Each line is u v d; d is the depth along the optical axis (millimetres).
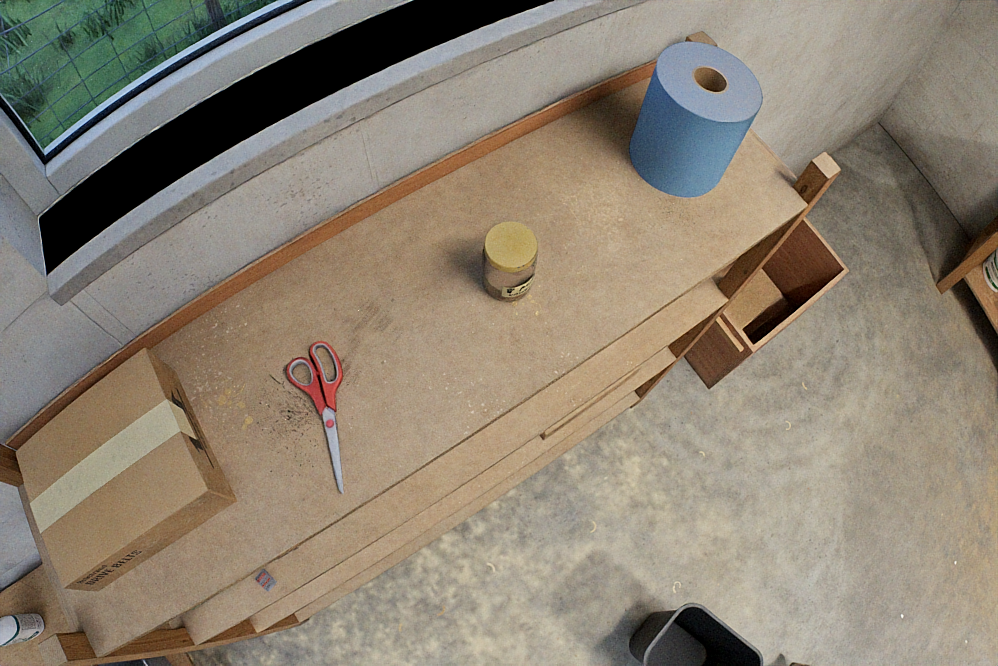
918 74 2441
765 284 2337
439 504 1538
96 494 640
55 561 597
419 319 858
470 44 742
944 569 2008
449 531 2046
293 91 703
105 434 670
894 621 1933
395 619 1924
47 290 612
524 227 796
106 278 683
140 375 703
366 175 878
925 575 2003
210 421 787
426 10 767
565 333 860
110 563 630
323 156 785
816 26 1342
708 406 2253
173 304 825
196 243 758
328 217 905
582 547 2045
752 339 2344
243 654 1830
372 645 1884
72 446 659
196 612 1035
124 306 750
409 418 805
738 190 970
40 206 619
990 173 2307
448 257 896
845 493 2141
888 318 2440
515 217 926
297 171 777
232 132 677
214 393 802
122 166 657
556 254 906
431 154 932
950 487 2150
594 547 2047
